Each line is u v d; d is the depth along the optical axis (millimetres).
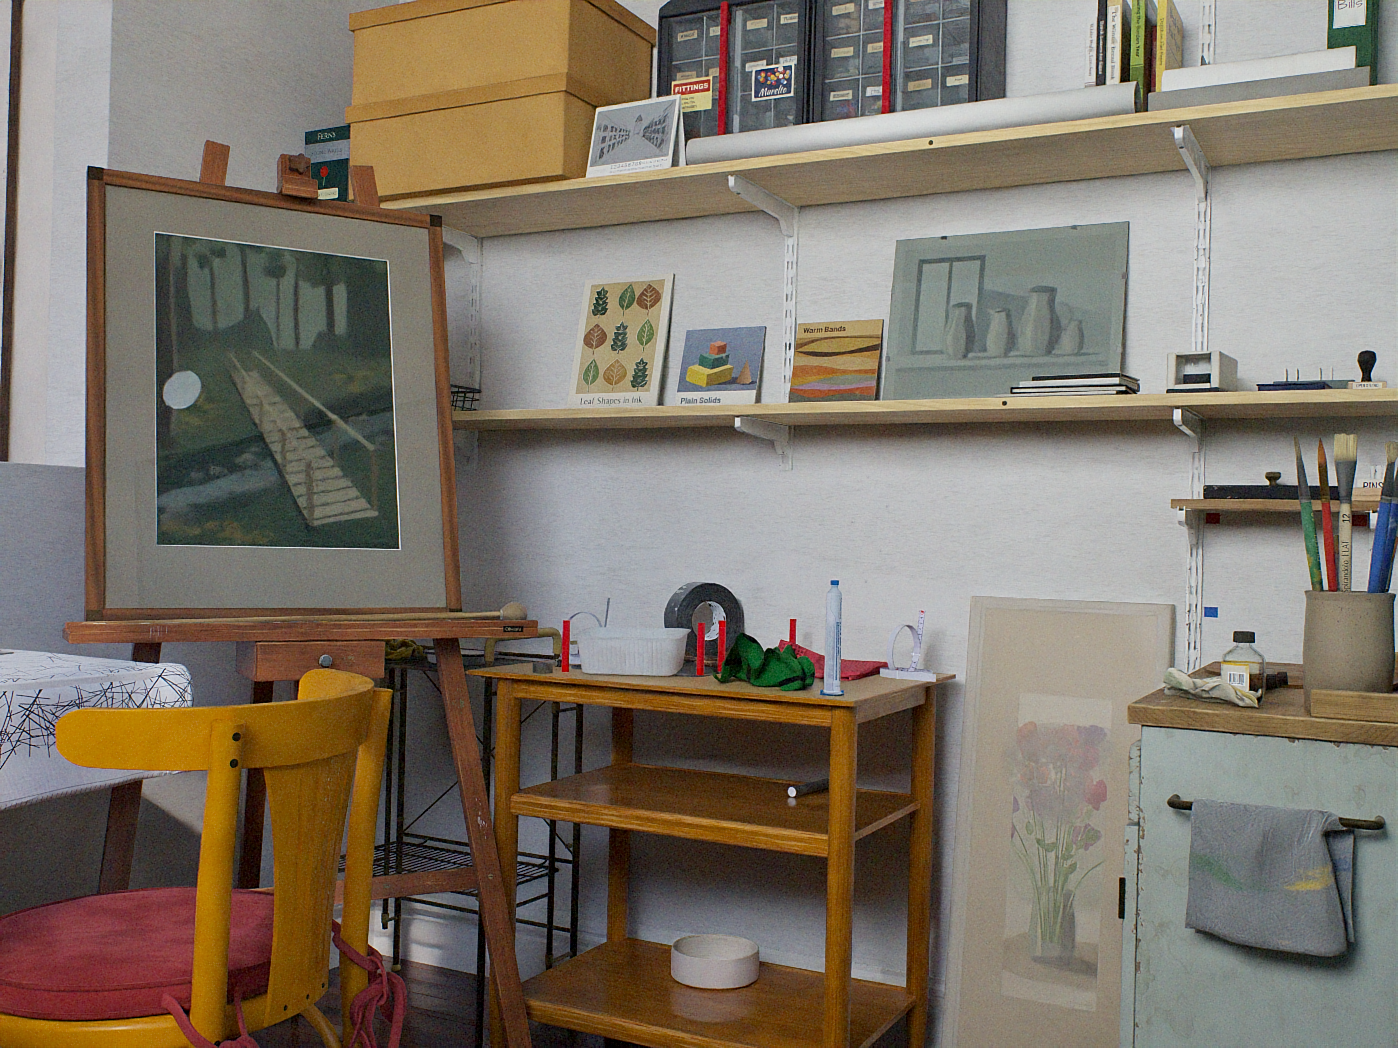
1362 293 2248
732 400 2725
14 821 2366
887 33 2434
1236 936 1417
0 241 2742
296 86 2919
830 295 2684
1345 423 2256
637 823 2238
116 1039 1413
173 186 2267
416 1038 2631
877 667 2462
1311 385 2078
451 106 2692
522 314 3022
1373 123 2089
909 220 2611
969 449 2549
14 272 2772
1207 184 2351
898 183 2510
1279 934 1401
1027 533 2496
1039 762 2415
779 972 2522
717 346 2776
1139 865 1520
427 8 2725
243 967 1487
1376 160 2242
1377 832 1411
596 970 2507
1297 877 1396
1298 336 2291
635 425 2804
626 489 2890
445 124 2708
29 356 2746
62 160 2563
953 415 2406
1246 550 2323
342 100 3043
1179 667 2369
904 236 2615
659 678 2298
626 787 2456
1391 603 1448
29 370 2745
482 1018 2545
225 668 2777
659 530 2852
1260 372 2318
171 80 2630
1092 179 2453
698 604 2681
